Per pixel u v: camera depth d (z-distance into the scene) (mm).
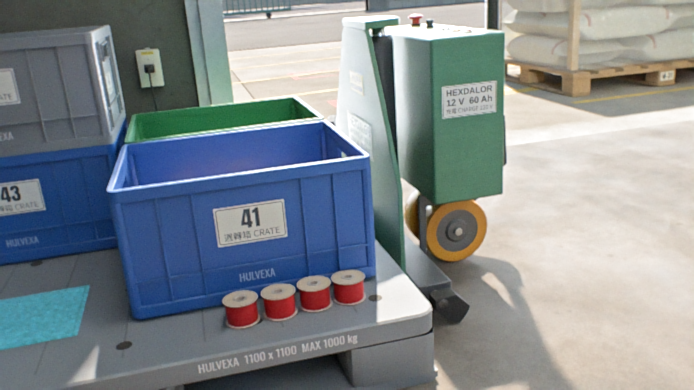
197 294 1177
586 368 1181
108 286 1319
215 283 1180
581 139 2754
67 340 1119
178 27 2110
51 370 1030
